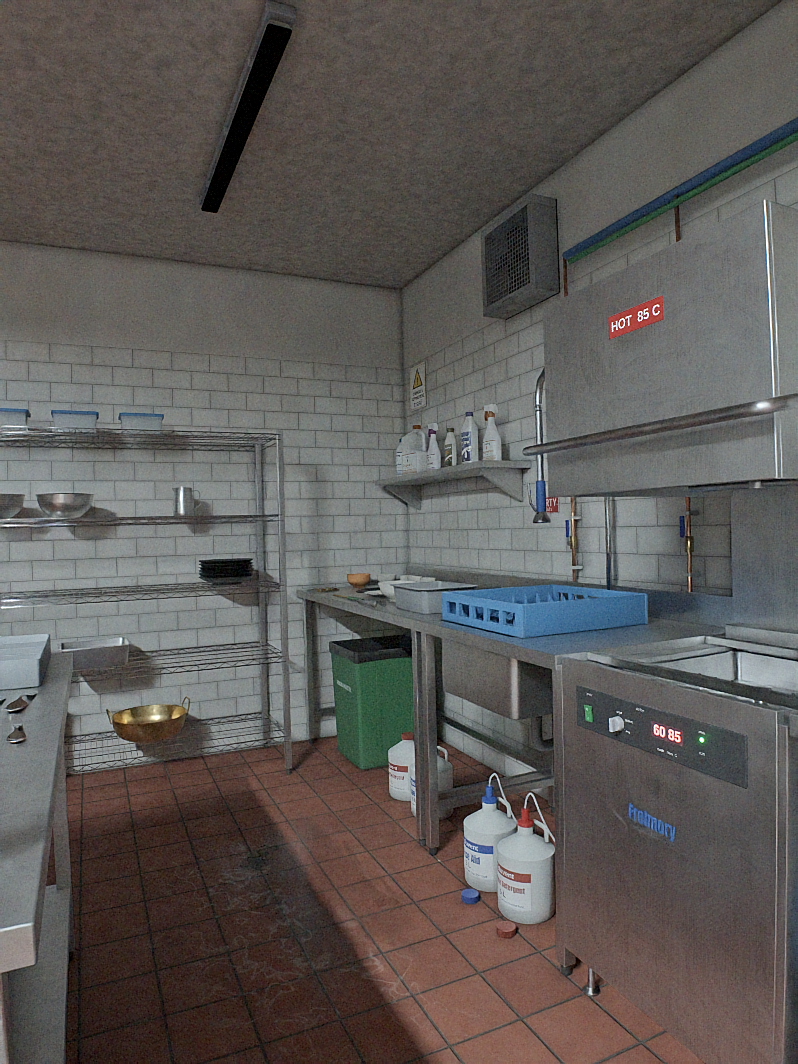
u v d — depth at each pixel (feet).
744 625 6.292
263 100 7.106
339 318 13.175
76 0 5.838
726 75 6.613
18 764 3.205
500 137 8.314
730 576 6.804
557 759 5.822
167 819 9.297
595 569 8.660
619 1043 4.968
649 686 4.700
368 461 13.400
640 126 7.707
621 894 4.974
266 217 10.341
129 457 11.543
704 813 4.274
